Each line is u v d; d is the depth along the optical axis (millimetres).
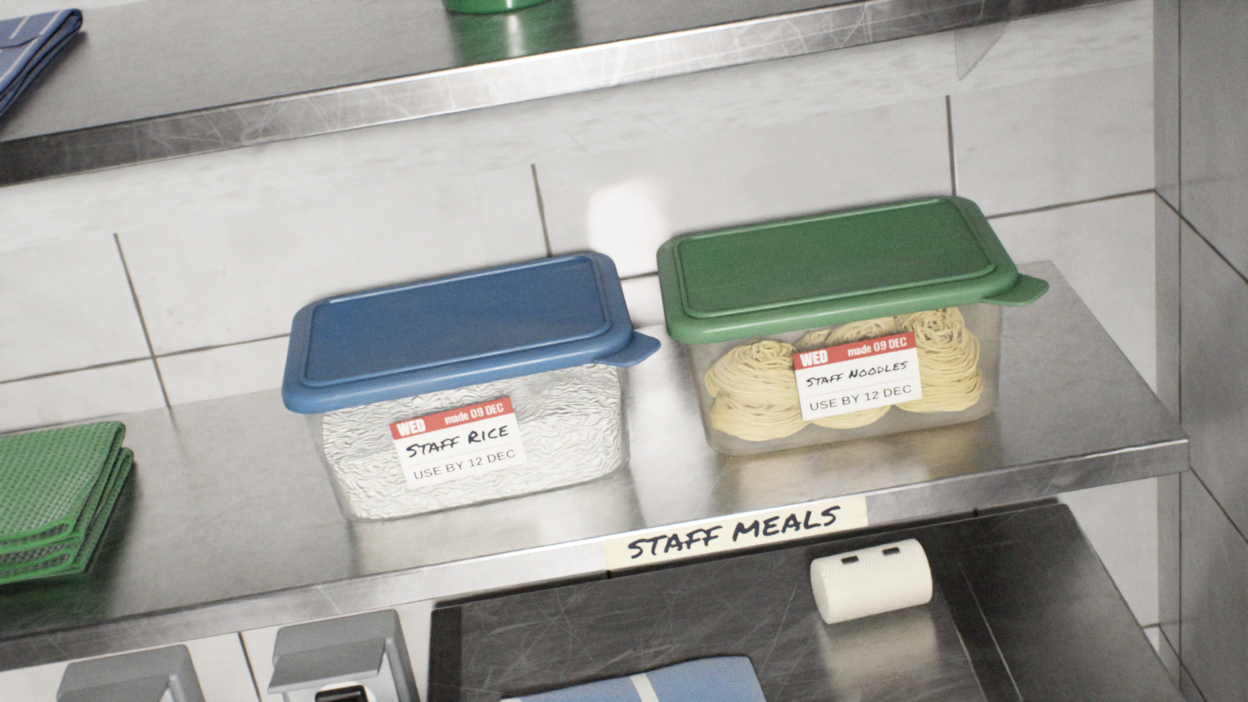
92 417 1258
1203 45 1105
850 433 1076
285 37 980
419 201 1205
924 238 1075
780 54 887
